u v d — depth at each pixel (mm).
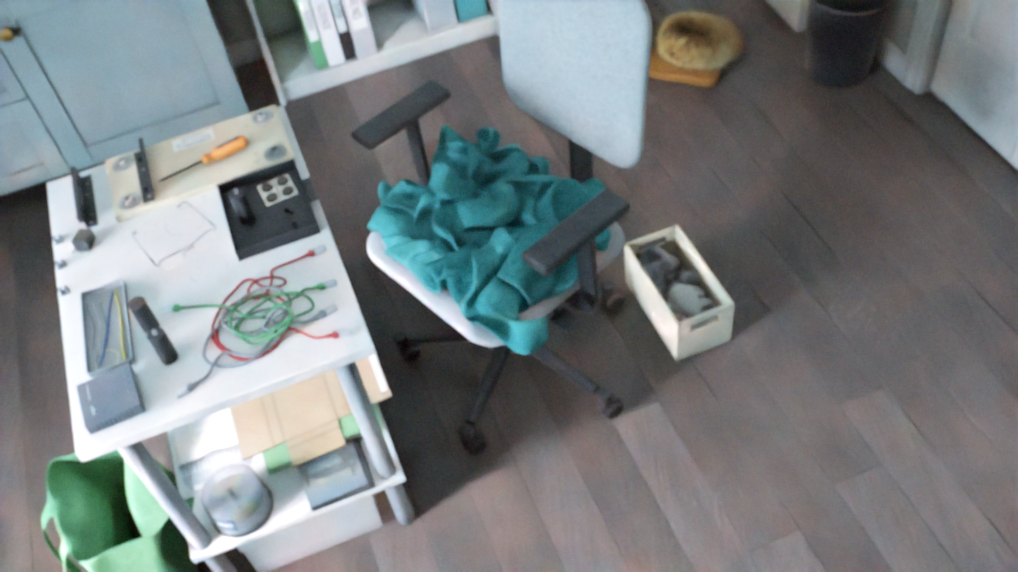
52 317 2825
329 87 3380
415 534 2271
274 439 2183
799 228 2751
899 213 2747
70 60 2813
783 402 2396
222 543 2058
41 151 2967
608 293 2577
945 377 2391
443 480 2355
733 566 2142
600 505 2270
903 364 2428
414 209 2211
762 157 2946
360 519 2237
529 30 2092
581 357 2545
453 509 2303
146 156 2059
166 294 1867
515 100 2267
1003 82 2721
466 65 3380
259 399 2258
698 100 3140
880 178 2842
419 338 2514
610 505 2268
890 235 2699
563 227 1914
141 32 2835
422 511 2308
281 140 2098
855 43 2967
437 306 2103
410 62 3423
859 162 2892
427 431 2449
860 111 3032
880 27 2973
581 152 2272
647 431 2384
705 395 2432
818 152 2935
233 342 1774
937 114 2988
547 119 2210
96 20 2761
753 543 2171
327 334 1753
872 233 2711
